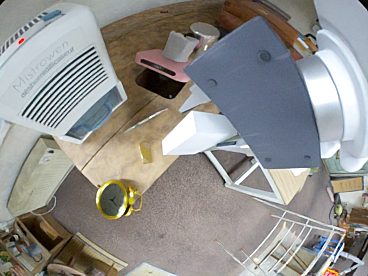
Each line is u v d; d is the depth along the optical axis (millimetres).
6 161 292
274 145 94
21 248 282
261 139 98
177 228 1061
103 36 328
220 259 1069
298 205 1371
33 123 111
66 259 725
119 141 296
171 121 326
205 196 1153
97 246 871
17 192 357
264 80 60
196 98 113
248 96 74
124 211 240
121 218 987
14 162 351
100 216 950
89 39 99
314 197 1476
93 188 982
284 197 514
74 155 269
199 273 997
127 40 341
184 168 1157
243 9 294
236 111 90
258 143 103
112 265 811
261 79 60
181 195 1117
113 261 866
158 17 385
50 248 626
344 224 1412
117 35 338
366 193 826
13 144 312
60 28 58
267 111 75
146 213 1037
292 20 606
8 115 66
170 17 397
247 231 1175
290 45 307
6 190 317
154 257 964
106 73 177
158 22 379
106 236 921
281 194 514
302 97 53
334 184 1552
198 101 115
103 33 329
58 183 742
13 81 52
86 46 105
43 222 675
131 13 363
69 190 925
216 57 63
